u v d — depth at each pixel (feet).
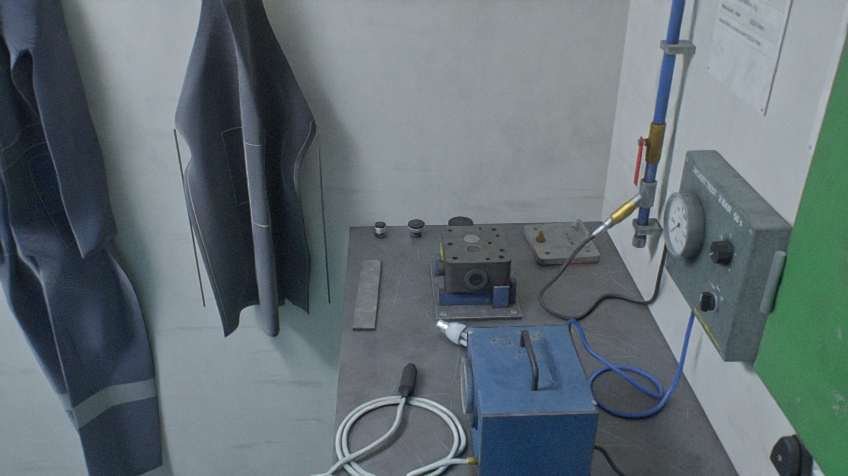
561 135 5.730
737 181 3.589
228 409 6.892
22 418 6.822
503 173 5.862
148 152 5.630
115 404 6.586
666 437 3.976
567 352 3.792
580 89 5.558
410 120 5.610
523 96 5.562
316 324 6.476
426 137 5.683
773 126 3.348
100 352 6.240
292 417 6.978
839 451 1.548
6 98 4.952
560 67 5.468
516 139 5.727
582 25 5.326
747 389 3.649
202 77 5.135
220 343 6.524
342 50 5.327
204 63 5.101
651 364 4.500
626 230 5.461
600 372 4.411
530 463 3.547
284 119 5.453
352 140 5.664
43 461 7.090
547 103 5.598
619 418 4.099
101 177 5.549
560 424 3.435
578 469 3.583
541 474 3.587
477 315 4.887
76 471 7.174
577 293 5.160
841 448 1.541
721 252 3.412
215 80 5.221
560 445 3.500
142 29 5.187
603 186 5.962
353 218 5.990
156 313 6.338
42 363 6.222
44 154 5.460
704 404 4.158
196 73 5.110
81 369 6.198
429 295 5.134
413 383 4.250
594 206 6.046
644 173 4.613
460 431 3.978
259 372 6.701
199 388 6.755
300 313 6.412
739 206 3.363
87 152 5.414
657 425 4.053
